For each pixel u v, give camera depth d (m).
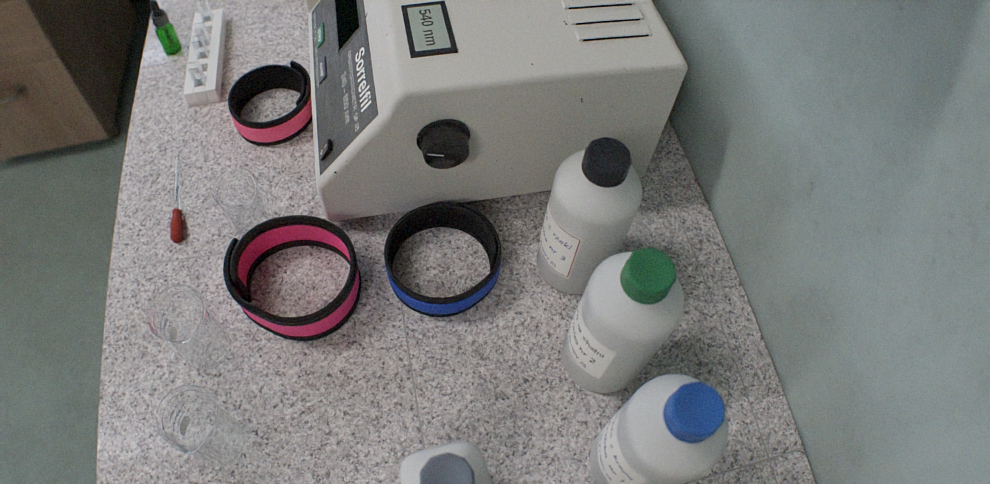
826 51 0.432
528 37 0.530
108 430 0.516
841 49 0.415
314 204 0.649
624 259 0.460
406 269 0.612
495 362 0.565
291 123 0.671
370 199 0.604
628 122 0.576
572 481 0.510
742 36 0.543
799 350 0.525
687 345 0.576
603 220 0.488
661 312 0.437
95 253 1.577
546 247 0.566
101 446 0.508
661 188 0.670
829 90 0.438
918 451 0.380
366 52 0.565
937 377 0.360
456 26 0.535
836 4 0.409
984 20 0.286
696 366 0.565
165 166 0.671
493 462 0.518
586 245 0.520
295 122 0.675
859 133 0.413
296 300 0.592
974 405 0.327
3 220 1.624
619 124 0.576
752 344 0.577
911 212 0.372
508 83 0.506
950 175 0.333
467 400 0.546
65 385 1.383
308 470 0.509
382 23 0.546
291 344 0.568
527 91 0.516
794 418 0.542
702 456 0.386
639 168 0.646
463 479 0.379
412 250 0.623
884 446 0.417
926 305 0.366
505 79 0.505
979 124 0.304
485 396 0.548
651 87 0.538
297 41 0.778
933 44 0.328
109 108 1.732
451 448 0.418
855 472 0.453
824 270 0.478
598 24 0.543
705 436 0.367
